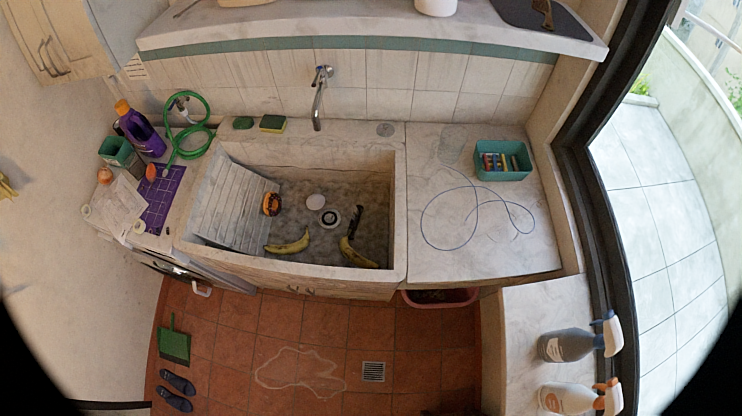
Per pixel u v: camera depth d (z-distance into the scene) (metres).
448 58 0.823
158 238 0.749
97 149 0.905
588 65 0.621
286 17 0.499
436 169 0.913
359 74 0.893
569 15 0.551
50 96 0.608
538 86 0.869
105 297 0.793
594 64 0.610
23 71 0.445
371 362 1.143
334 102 0.993
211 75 0.912
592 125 0.701
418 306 1.131
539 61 0.792
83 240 0.751
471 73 0.859
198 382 0.953
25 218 0.439
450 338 1.217
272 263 0.707
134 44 0.566
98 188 0.850
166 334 1.111
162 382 0.886
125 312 0.898
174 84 0.946
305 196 1.114
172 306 1.246
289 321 1.287
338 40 0.799
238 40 0.801
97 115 0.901
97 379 0.488
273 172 1.129
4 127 0.367
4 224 0.318
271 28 0.511
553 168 0.811
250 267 0.701
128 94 0.992
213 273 0.972
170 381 0.860
